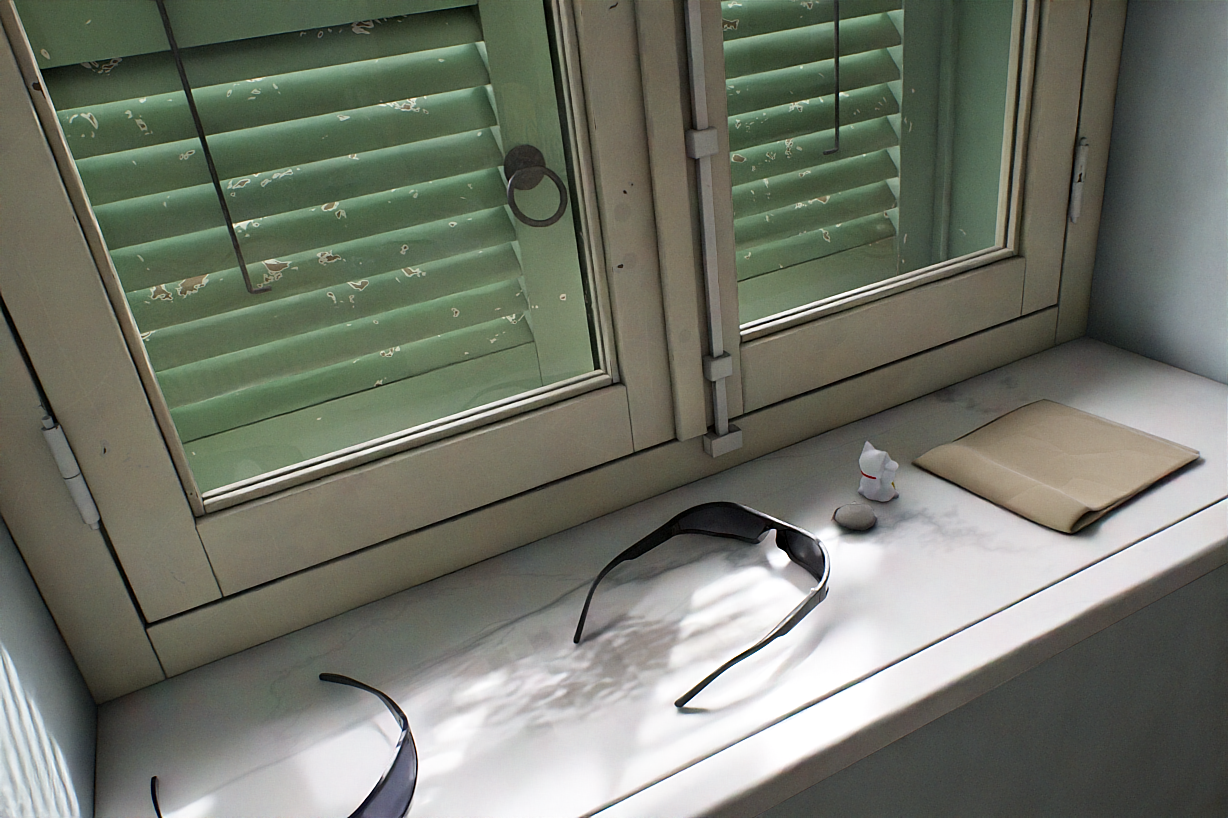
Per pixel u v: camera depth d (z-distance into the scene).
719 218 0.737
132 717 0.641
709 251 0.732
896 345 0.879
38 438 0.574
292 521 0.670
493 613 0.696
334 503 0.680
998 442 0.818
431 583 0.739
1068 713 0.736
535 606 0.698
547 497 0.763
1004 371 0.949
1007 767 0.724
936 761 0.673
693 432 0.792
